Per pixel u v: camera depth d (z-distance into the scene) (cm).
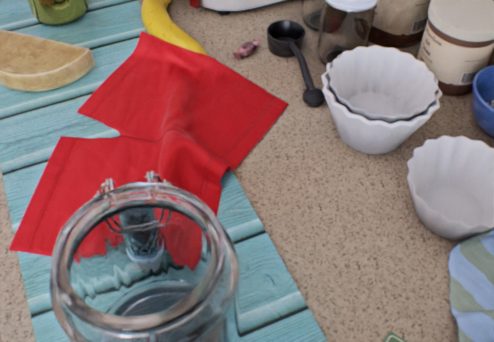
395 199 54.1
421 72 56.6
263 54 68.8
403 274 48.5
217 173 52.5
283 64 67.6
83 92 63.3
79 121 60.2
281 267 48.6
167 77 64.9
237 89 64.0
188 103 60.6
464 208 53.4
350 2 58.3
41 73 61.2
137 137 58.4
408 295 47.2
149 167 55.7
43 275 47.5
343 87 58.6
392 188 55.0
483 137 60.0
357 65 58.8
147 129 59.2
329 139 59.3
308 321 45.2
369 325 45.3
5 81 62.3
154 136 58.5
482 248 50.1
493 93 61.7
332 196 54.2
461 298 46.7
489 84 60.9
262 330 44.6
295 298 46.6
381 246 50.4
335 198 54.0
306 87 63.2
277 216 52.5
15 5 75.1
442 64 61.5
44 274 47.6
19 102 62.0
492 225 47.2
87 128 59.5
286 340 44.1
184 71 65.9
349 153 58.0
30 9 70.8
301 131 60.0
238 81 64.8
